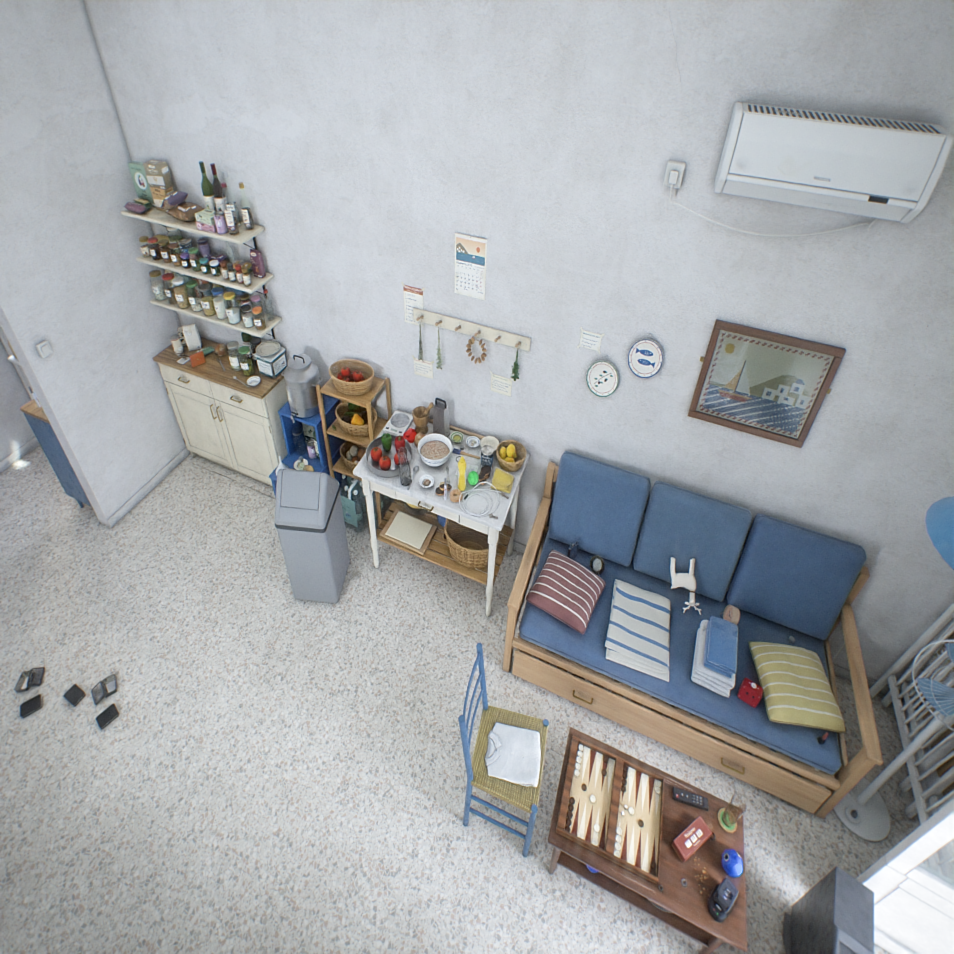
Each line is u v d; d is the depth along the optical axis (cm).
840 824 284.2
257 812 281.4
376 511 406.8
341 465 403.1
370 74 272.5
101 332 373.4
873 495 275.8
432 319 330.9
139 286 393.9
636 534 328.4
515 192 272.6
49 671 331.9
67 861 264.5
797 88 208.1
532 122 252.9
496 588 382.7
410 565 394.9
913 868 214.9
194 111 327.2
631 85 229.6
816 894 236.6
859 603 310.7
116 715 312.5
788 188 209.9
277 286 372.0
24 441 464.9
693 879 228.1
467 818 273.9
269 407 392.9
